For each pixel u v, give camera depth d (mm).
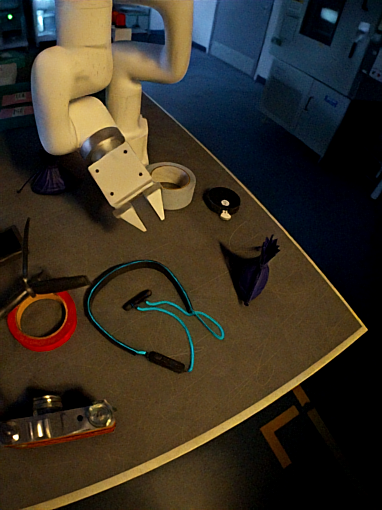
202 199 660
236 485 939
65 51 353
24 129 803
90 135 444
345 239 1877
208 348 439
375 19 1396
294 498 899
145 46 519
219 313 480
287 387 408
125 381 397
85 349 421
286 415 1127
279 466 987
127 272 517
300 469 976
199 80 3554
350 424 1095
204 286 512
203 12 4275
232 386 403
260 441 1055
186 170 649
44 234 554
